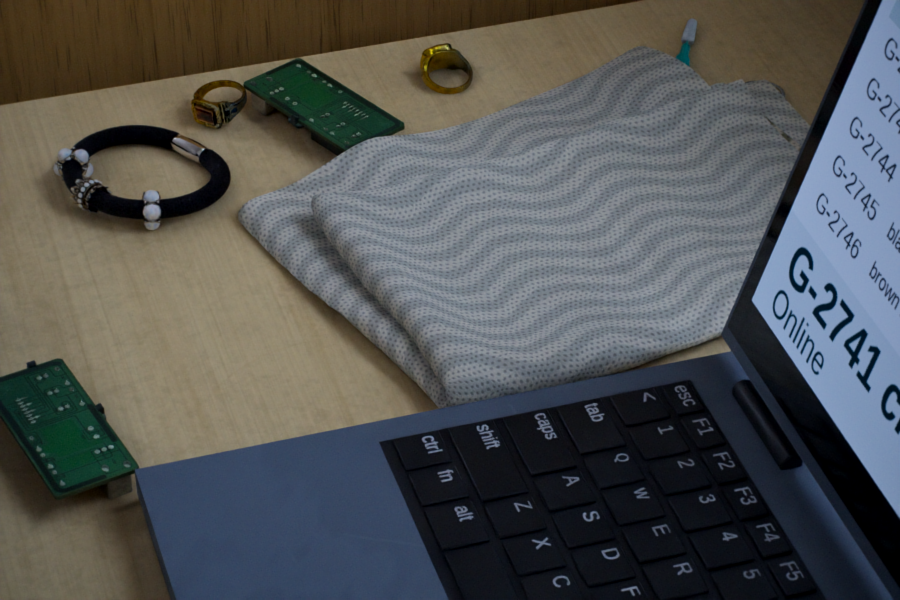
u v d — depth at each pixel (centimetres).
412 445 88.1
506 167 102.9
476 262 98.2
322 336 96.0
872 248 83.3
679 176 102.8
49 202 103.1
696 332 94.4
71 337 96.0
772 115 106.7
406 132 107.1
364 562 83.6
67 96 109.5
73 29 112.8
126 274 99.2
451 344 92.3
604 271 97.7
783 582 82.6
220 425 91.8
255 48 116.1
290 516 85.4
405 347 93.8
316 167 105.0
